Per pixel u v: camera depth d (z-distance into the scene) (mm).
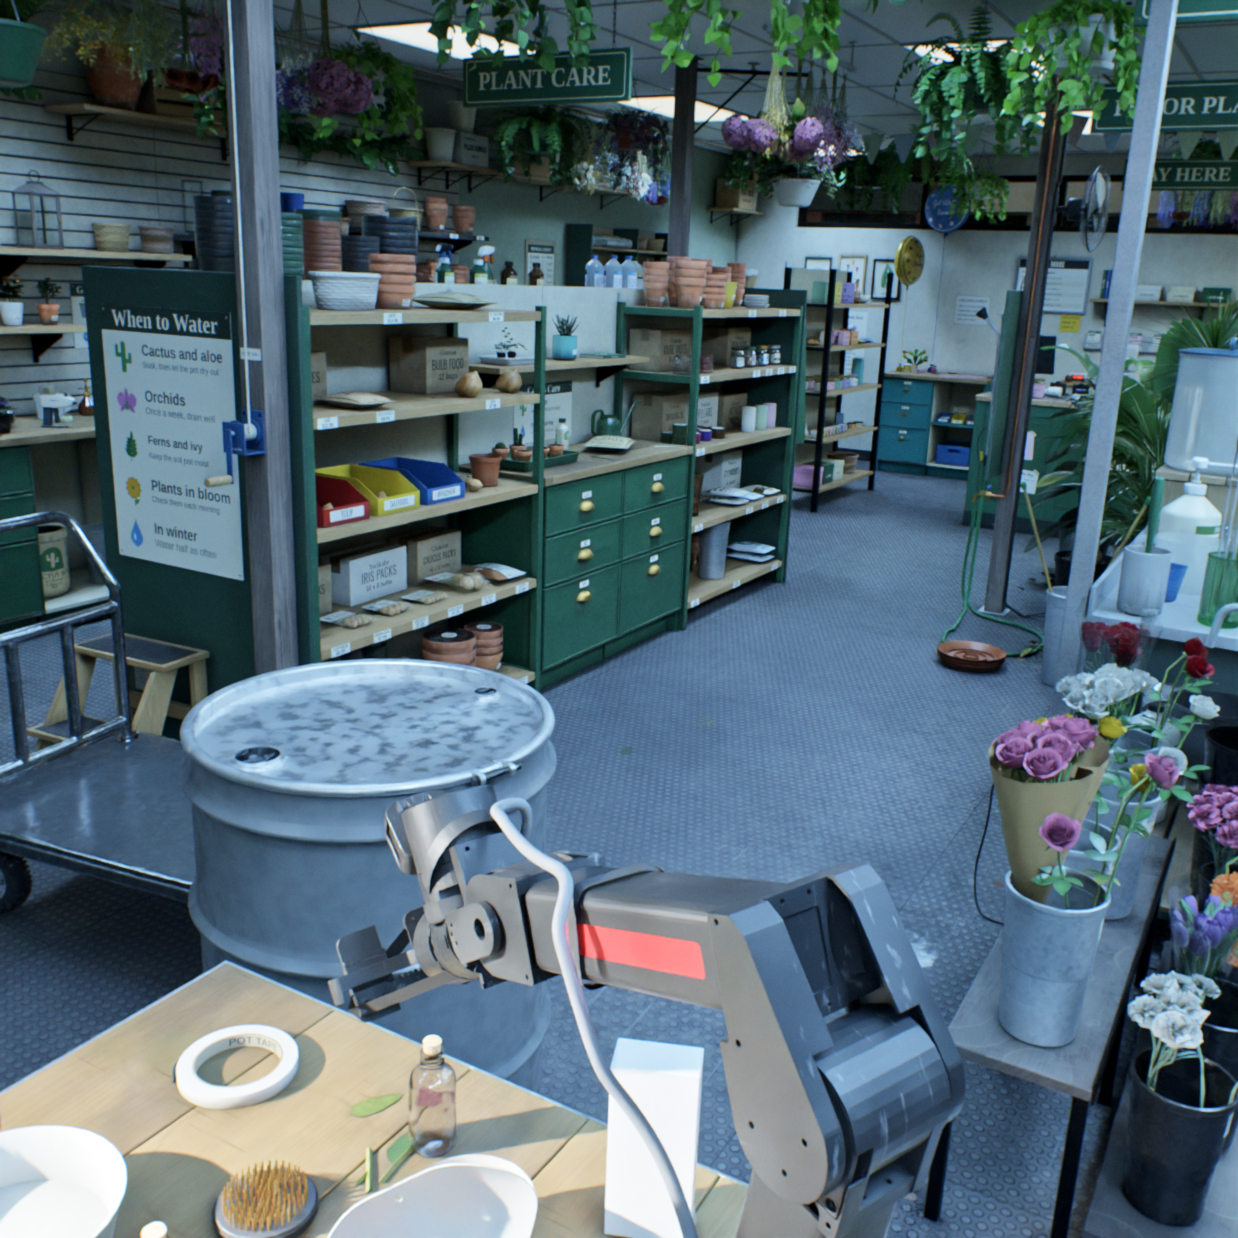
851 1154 476
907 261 10517
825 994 528
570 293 5208
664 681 5021
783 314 6151
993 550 6226
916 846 3629
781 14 3069
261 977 1253
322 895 1852
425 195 7743
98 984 2778
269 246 3222
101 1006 2697
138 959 2883
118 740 3415
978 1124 2430
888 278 9472
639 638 5540
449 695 2276
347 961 831
